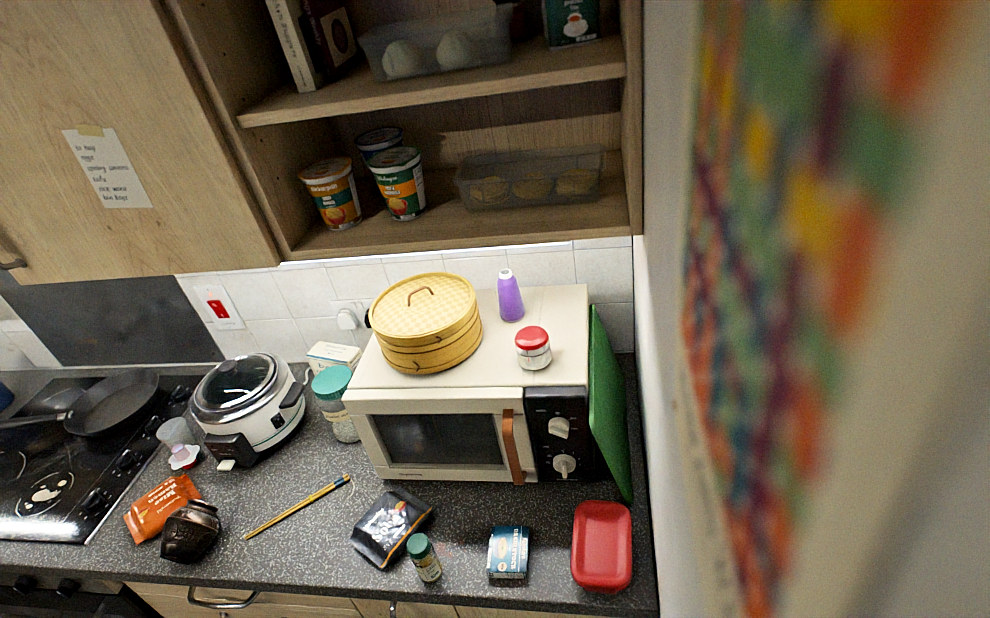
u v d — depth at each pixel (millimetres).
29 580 1212
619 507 949
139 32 706
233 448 1180
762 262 185
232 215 864
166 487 1201
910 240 97
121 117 785
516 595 920
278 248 918
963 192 82
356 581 988
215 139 786
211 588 1167
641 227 798
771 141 169
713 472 307
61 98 780
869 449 115
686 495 451
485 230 863
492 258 1233
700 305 317
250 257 912
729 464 263
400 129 1012
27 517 1235
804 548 158
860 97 112
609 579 855
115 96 767
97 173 851
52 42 731
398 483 1145
